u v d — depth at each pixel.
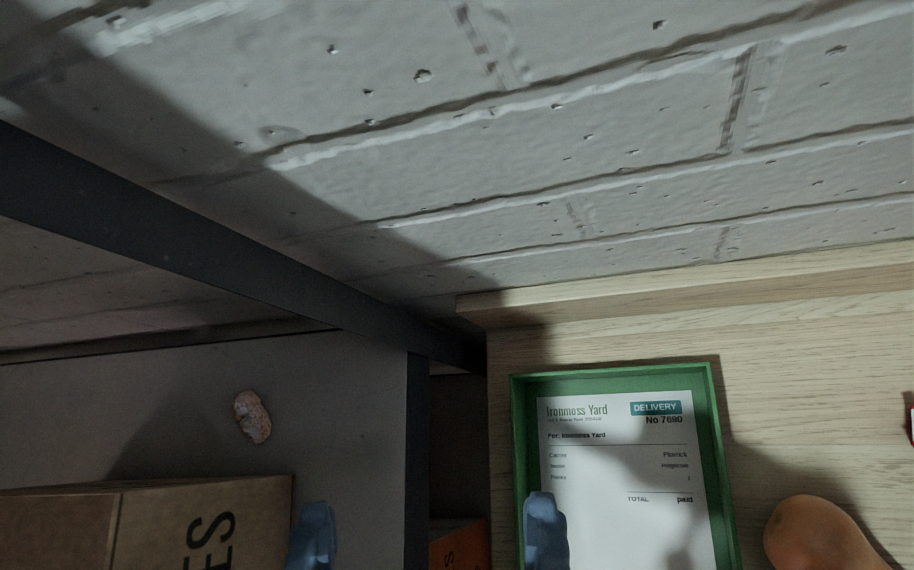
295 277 0.330
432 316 0.572
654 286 0.421
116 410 0.601
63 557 0.329
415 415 0.473
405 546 0.430
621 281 0.432
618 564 0.450
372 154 0.247
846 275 0.388
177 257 0.247
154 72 0.190
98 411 0.612
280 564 0.449
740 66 0.192
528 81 0.198
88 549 0.323
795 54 0.186
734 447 0.446
